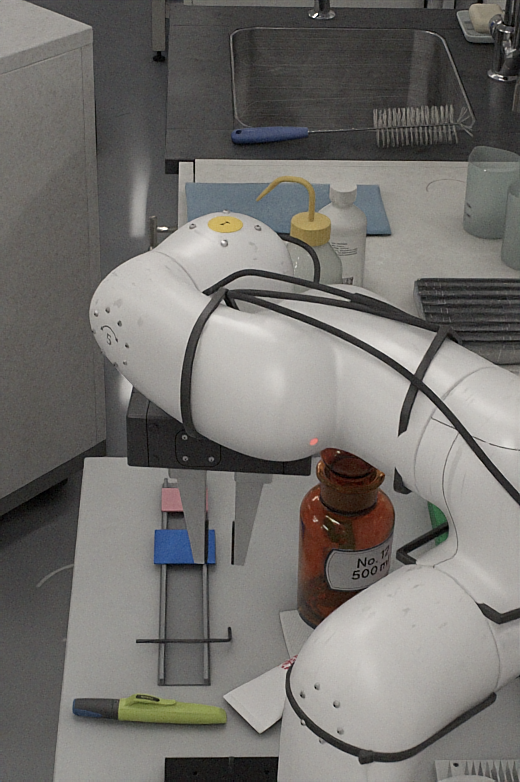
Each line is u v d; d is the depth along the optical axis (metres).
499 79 2.356
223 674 1.379
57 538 2.781
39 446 2.679
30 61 2.304
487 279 1.795
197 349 0.797
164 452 0.941
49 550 2.752
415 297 1.773
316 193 1.996
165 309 0.815
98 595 1.463
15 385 2.568
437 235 1.930
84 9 5.097
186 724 1.326
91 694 1.353
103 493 1.597
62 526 2.810
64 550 2.753
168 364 0.816
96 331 0.863
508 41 2.317
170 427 0.930
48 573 2.699
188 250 0.860
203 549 1.007
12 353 2.531
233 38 2.510
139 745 1.305
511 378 0.760
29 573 2.698
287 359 0.779
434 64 2.554
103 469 1.632
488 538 0.749
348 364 0.786
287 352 0.780
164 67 4.688
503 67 2.350
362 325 0.796
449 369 0.763
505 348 1.666
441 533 0.814
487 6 2.542
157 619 1.437
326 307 0.807
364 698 0.719
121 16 5.051
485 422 0.736
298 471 0.944
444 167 2.098
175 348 0.808
